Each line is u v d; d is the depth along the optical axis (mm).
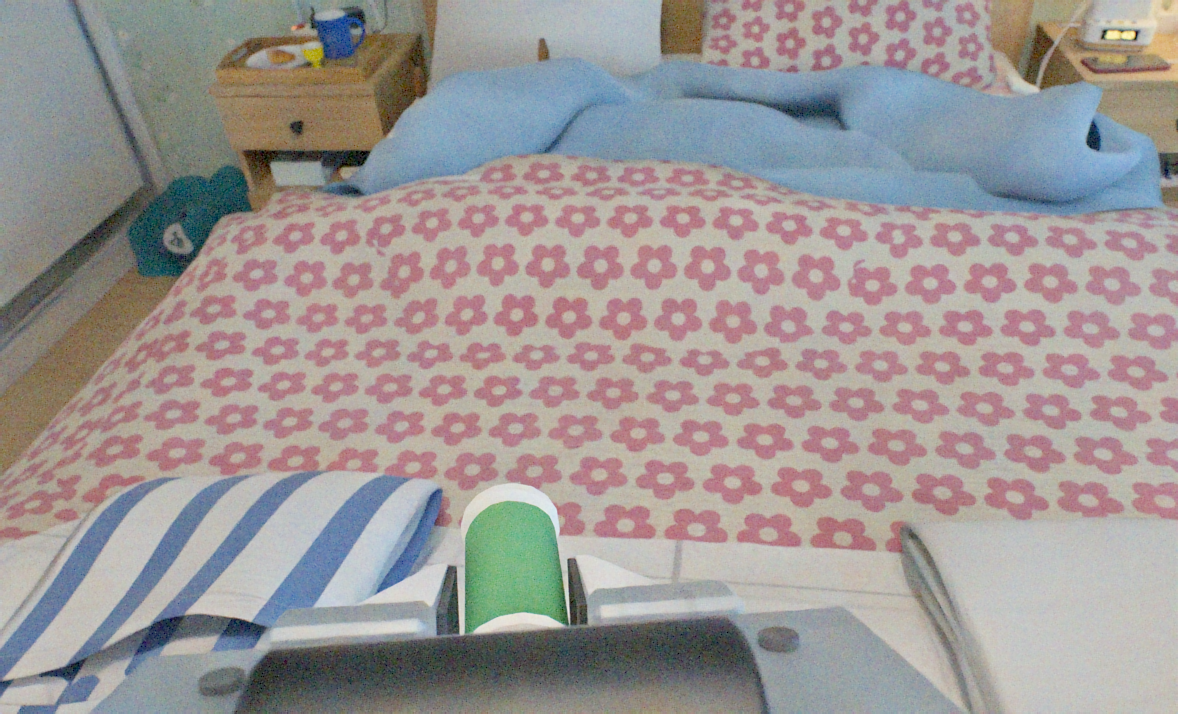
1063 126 1166
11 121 2088
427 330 1138
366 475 818
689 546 827
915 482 879
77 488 943
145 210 2472
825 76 1483
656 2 1815
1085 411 943
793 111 1598
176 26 2313
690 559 808
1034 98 1244
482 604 177
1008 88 1790
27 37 2127
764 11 1758
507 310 1134
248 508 731
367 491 768
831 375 1020
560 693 89
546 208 1185
